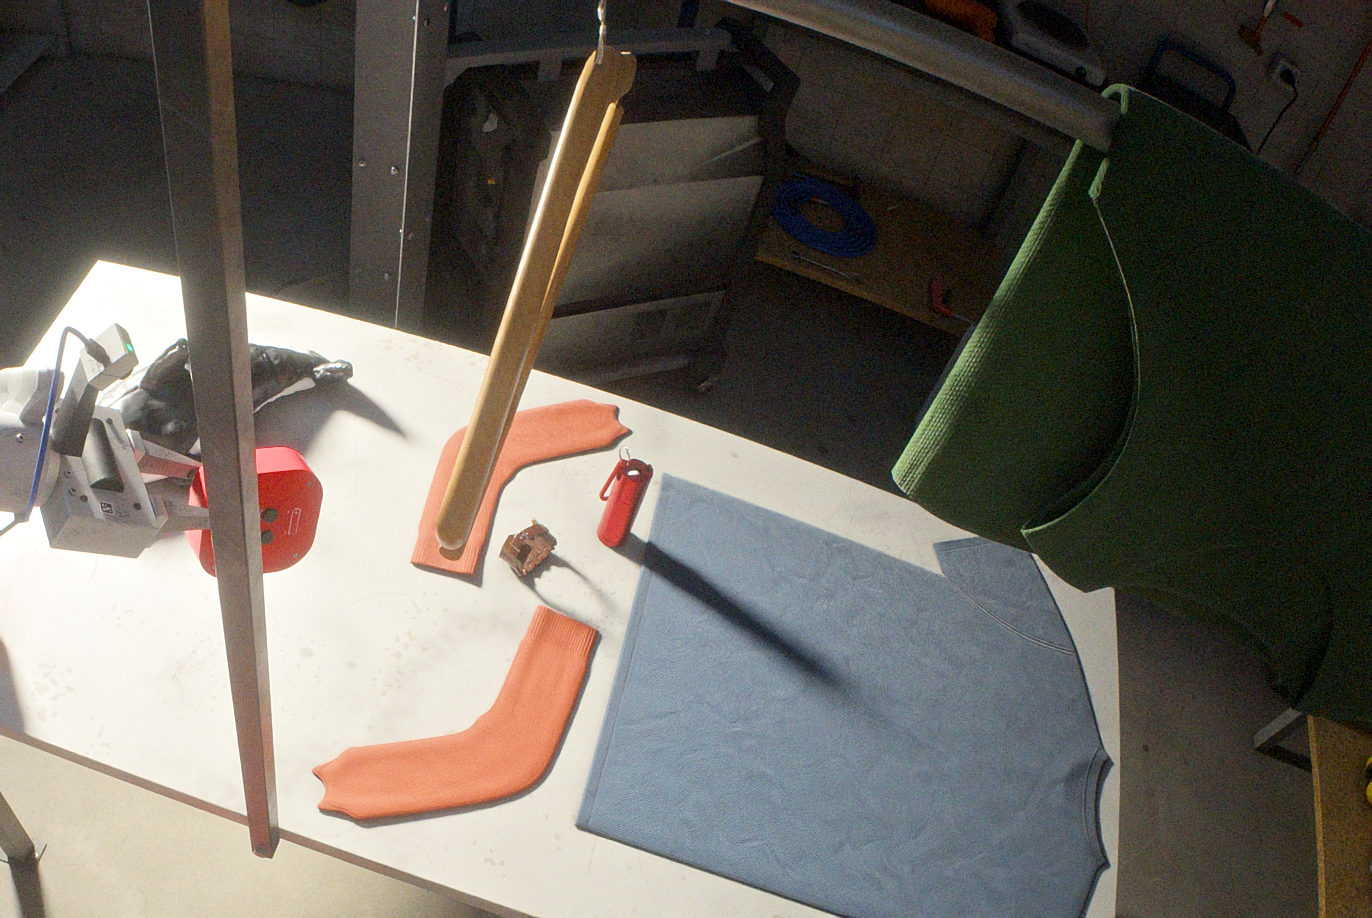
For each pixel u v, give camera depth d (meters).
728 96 1.828
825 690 1.273
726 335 2.580
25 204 2.864
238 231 0.505
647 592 1.340
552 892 1.178
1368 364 0.334
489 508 1.402
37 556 1.392
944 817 1.191
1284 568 0.463
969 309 2.352
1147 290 0.384
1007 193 2.342
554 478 1.428
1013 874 1.153
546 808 1.222
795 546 1.370
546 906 1.171
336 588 1.358
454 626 1.330
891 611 1.322
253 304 1.587
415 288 2.060
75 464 0.836
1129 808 1.970
